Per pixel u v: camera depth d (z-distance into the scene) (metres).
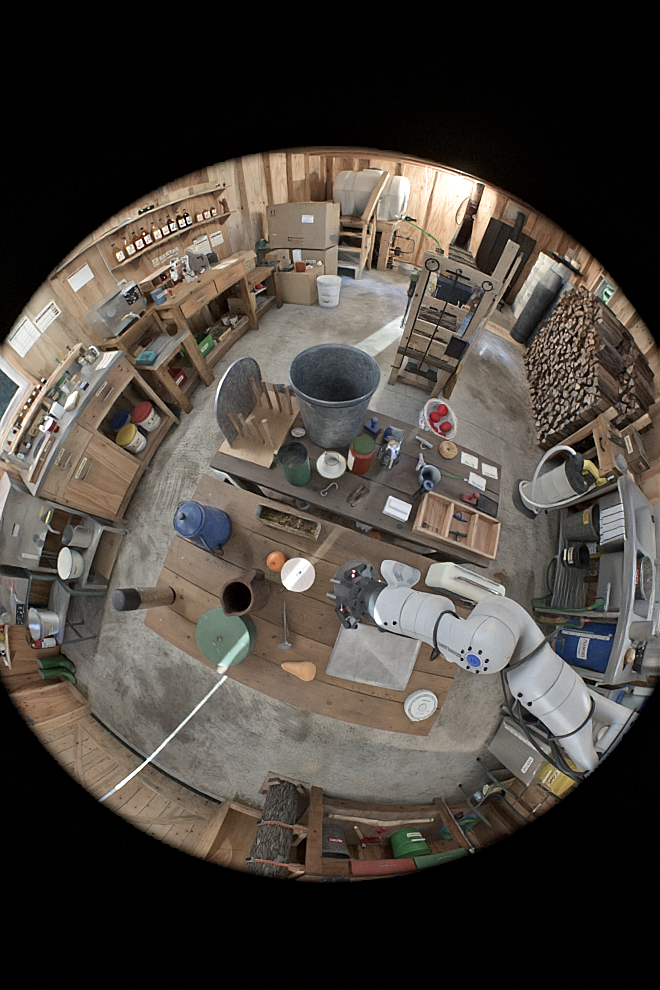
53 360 0.732
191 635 0.705
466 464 0.923
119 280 0.798
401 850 0.493
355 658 0.698
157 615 0.717
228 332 1.911
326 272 2.117
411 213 1.864
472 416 1.858
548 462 1.770
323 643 0.718
